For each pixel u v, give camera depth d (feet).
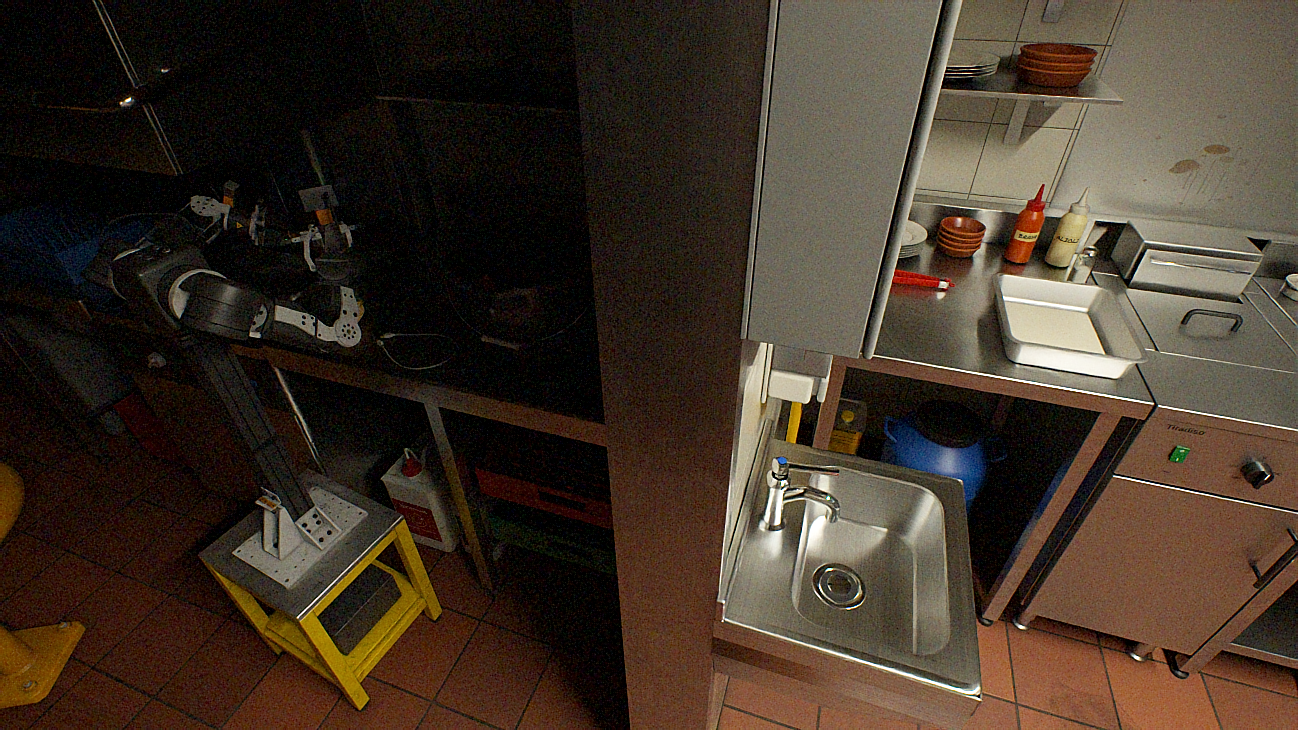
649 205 1.776
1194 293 4.979
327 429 5.469
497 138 5.664
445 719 5.173
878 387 7.384
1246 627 5.002
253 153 6.381
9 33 3.599
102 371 7.763
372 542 4.807
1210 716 5.052
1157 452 4.059
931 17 1.277
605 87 1.617
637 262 1.904
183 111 3.799
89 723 5.172
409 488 6.019
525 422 4.090
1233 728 4.971
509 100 4.470
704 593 2.844
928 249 5.689
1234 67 4.617
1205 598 4.610
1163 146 5.057
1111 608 4.980
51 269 5.562
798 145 1.520
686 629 3.087
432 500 6.034
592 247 1.928
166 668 5.558
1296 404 3.844
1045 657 5.497
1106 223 5.542
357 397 5.745
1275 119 4.710
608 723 5.127
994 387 4.188
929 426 5.669
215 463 6.185
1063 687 5.279
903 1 1.277
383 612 5.412
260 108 4.286
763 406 3.432
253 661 5.603
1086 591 4.965
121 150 3.871
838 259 1.658
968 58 4.912
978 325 4.643
